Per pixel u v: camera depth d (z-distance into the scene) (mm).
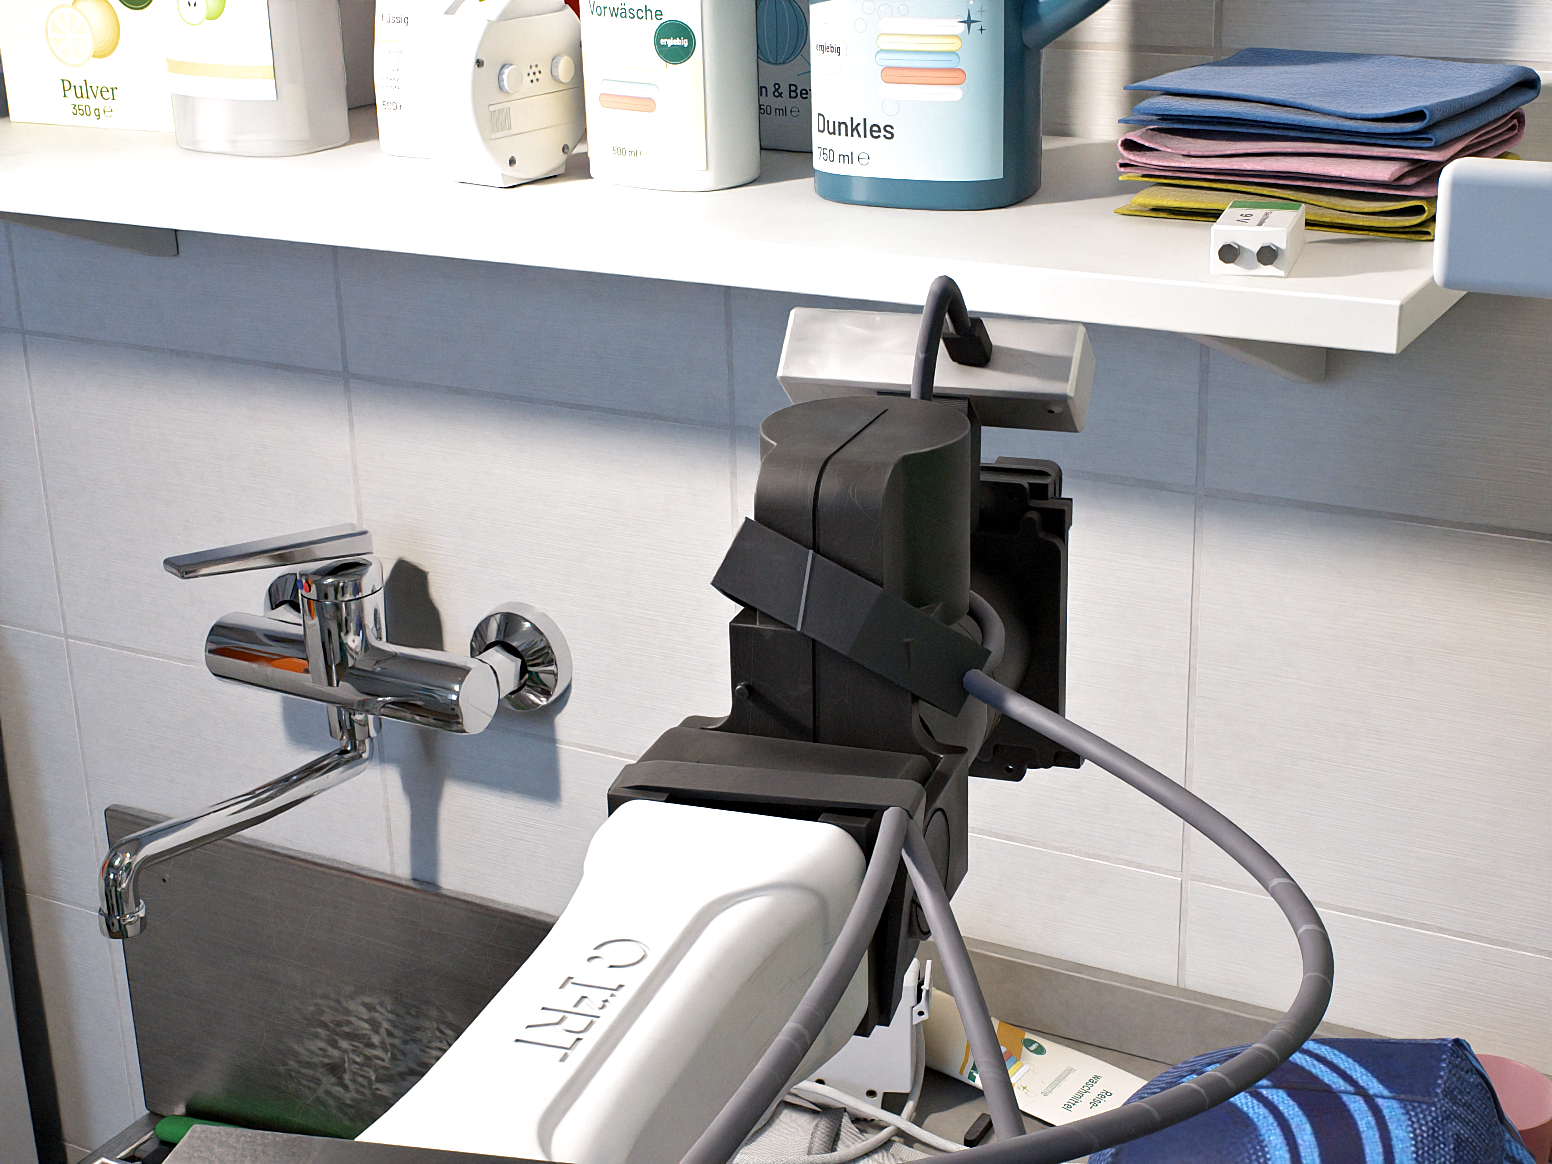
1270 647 1096
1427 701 1066
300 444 1352
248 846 1464
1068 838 1183
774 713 626
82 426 1434
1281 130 860
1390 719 1078
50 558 1486
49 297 1412
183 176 1027
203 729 1468
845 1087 1137
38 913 1608
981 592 709
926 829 580
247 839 1470
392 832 1416
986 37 888
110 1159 1527
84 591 1481
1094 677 1146
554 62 979
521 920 1368
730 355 1190
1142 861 1167
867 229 885
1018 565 722
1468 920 1091
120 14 1127
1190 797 551
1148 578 1115
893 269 845
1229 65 933
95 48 1140
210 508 1403
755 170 977
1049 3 890
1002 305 828
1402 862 1098
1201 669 1117
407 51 964
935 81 894
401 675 1263
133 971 1556
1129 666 1135
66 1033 1635
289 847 1464
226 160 1061
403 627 1358
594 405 1241
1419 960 1110
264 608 1389
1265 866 522
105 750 1520
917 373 671
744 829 552
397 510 1332
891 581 610
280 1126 1533
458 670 1252
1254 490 1074
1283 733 1107
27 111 1173
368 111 1182
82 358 1415
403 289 1278
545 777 1342
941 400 687
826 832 550
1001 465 735
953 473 622
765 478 607
